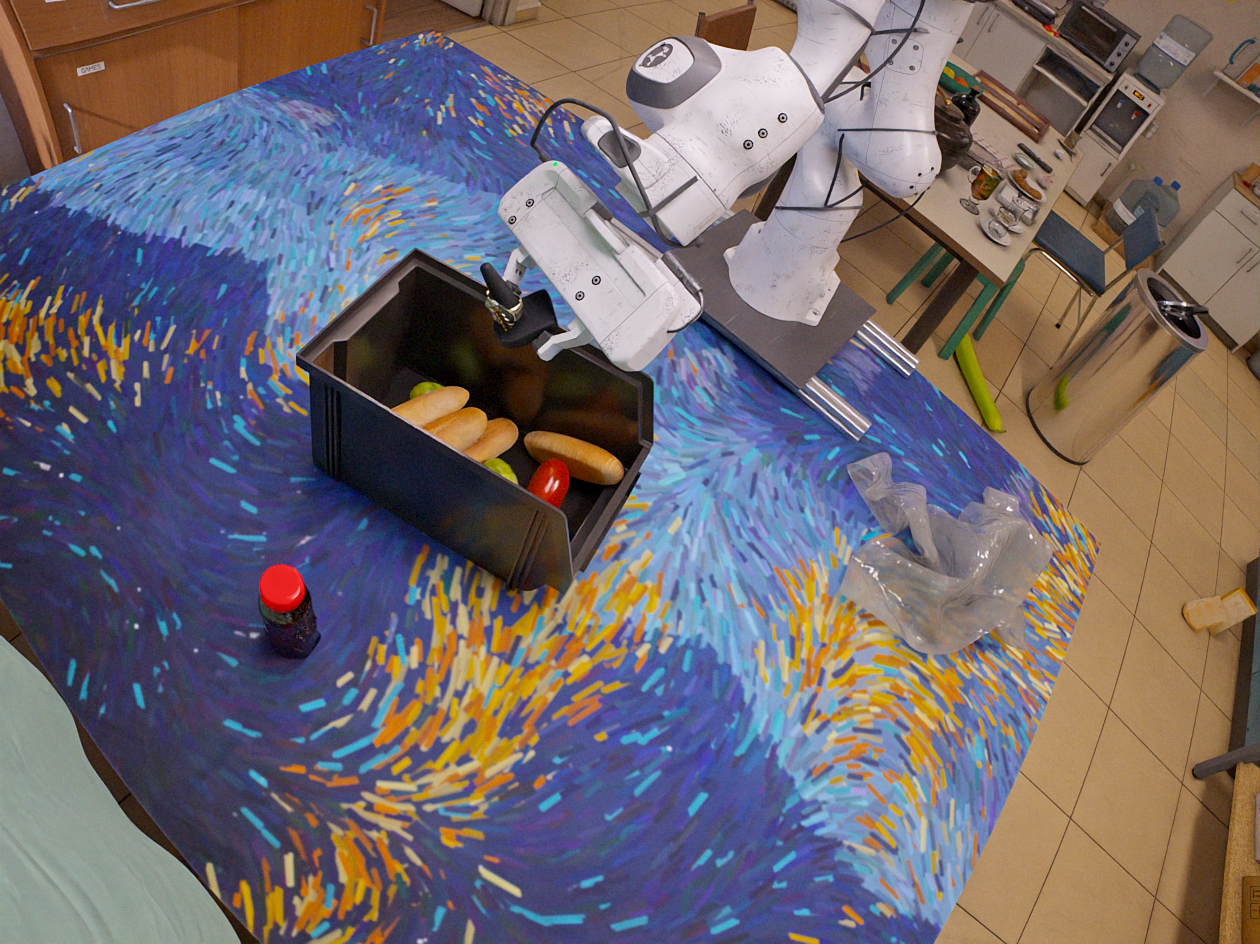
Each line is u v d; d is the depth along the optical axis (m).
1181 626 2.496
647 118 0.641
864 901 0.771
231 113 1.179
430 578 0.844
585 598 0.885
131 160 1.056
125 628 0.704
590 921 0.692
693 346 1.156
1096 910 1.754
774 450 1.090
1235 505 3.126
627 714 0.824
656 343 0.613
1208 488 3.100
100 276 0.921
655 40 3.695
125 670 0.681
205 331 0.926
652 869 0.738
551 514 0.718
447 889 0.673
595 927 0.690
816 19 0.649
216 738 0.680
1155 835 1.946
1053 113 4.440
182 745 0.664
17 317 0.846
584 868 0.721
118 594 0.719
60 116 1.625
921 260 2.750
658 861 0.744
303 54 2.200
